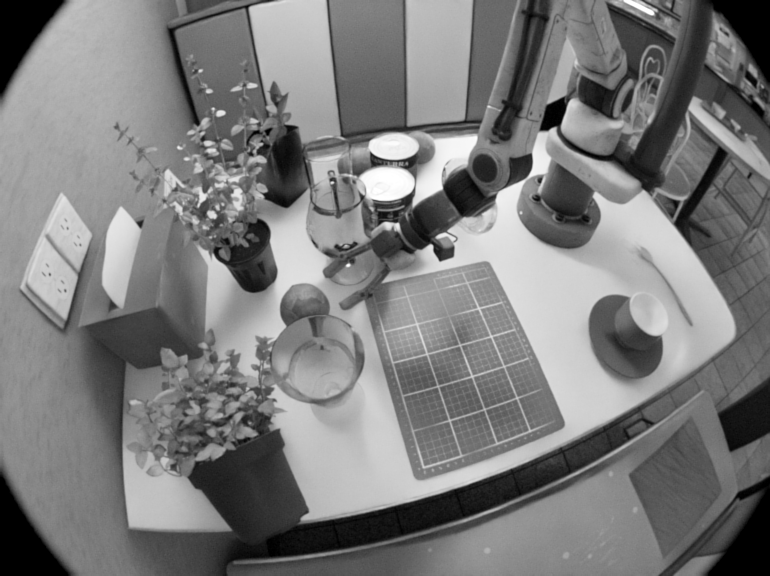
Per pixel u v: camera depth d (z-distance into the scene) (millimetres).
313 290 473
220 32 823
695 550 408
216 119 1044
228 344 501
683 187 1223
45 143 309
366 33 960
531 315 525
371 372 478
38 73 241
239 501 285
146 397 444
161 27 712
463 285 556
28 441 210
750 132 2050
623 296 520
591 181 475
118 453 391
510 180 301
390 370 476
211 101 989
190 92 940
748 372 1126
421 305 535
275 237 624
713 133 1049
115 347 402
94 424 359
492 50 1085
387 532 933
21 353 245
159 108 751
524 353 486
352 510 371
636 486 558
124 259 401
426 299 541
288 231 632
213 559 519
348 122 1202
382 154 585
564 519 543
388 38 990
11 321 235
